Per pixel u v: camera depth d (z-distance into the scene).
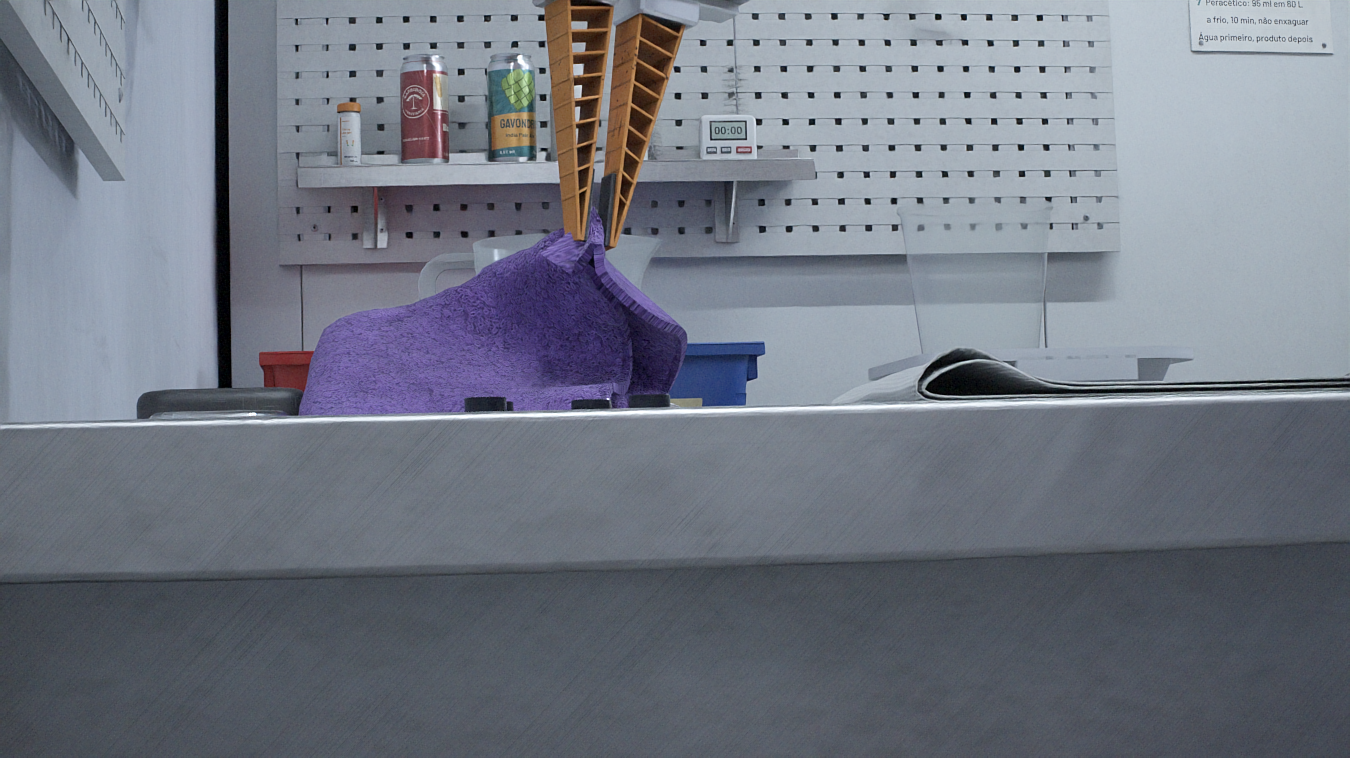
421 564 0.644
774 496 0.655
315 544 0.641
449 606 0.712
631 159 1.134
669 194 3.702
